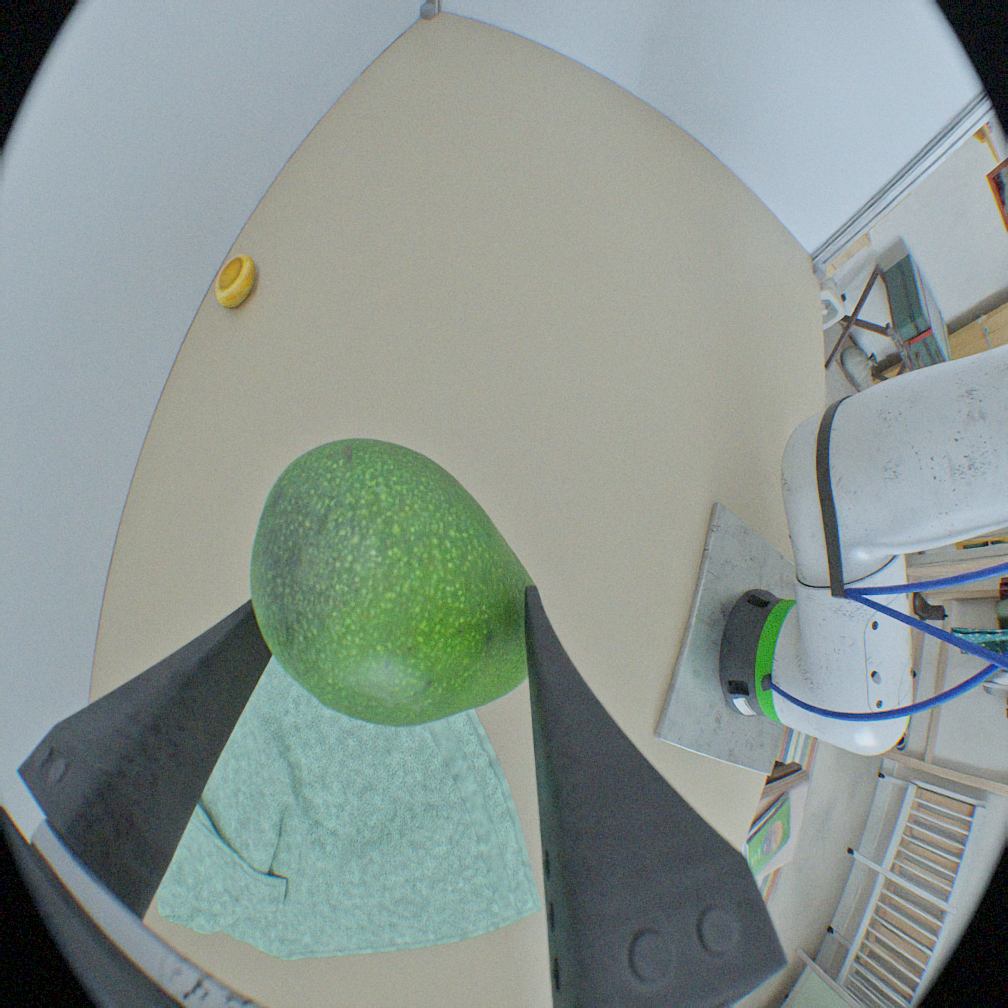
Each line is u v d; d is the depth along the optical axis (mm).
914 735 1100
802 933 1040
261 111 346
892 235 1021
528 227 482
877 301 1350
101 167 158
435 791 358
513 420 438
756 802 412
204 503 367
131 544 336
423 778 361
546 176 504
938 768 709
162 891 218
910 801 896
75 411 223
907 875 733
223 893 261
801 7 256
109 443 291
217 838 280
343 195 452
